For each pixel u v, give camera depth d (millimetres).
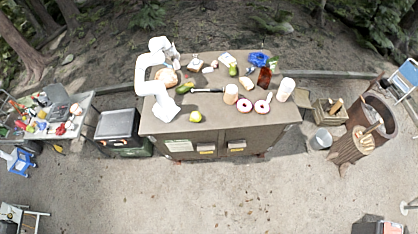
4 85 3202
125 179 1719
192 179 1696
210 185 1648
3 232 715
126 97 2426
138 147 1608
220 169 1738
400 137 1604
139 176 1737
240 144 1199
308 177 1575
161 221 1456
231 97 991
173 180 1700
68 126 1201
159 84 808
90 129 2141
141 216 1484
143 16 2978
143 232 1387
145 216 1485
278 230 1315
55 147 1916
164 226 1426
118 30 3628
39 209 1426
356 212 1230
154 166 1798
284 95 960
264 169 1692
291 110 989
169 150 1353
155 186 1669
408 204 1056
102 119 1492
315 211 1354
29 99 1718
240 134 1136
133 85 2409
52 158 1887
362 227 993
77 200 1554
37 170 1766
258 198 1524
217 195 1584
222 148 1370
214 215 1472
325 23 3267
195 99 1087
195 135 1105
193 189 1635
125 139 1392
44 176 1716
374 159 1524
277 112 988
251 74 1187
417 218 916
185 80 1193
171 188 1651
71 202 1533
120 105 2345
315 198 1432
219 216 1462
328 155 1657
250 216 1433
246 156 1795
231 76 1167
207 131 979
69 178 1716
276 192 1538
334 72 2328
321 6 3008
